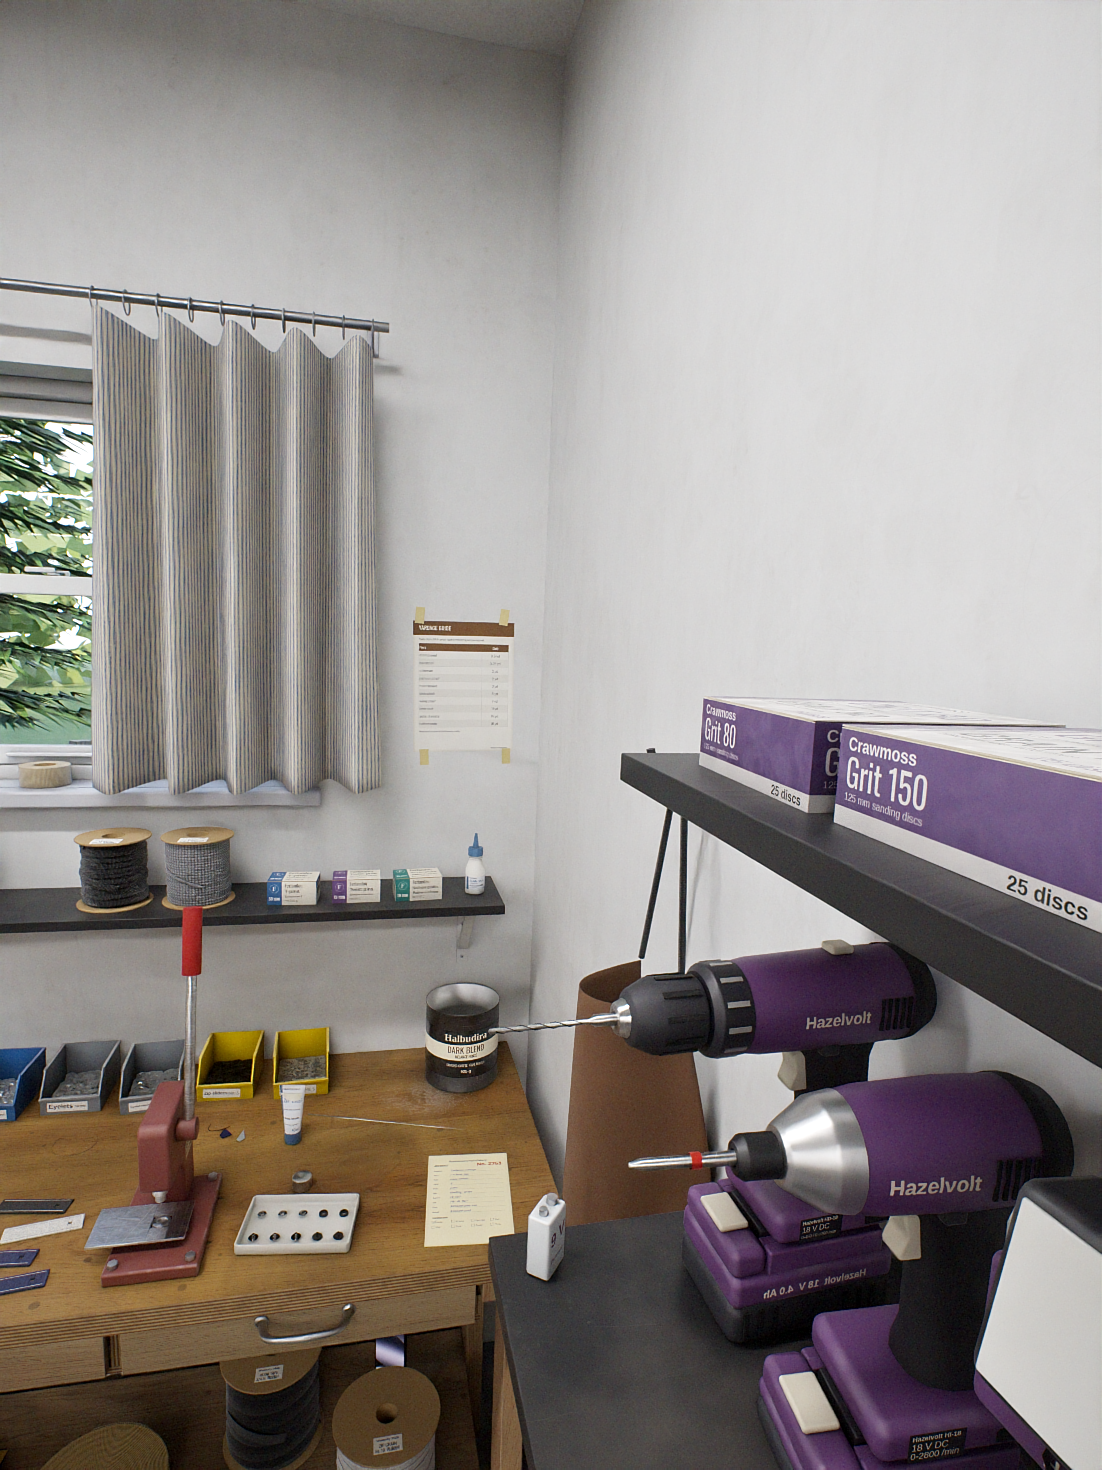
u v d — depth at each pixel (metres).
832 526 0.647
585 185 1.413
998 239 0.474
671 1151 0.833
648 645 1.073
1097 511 0.408
